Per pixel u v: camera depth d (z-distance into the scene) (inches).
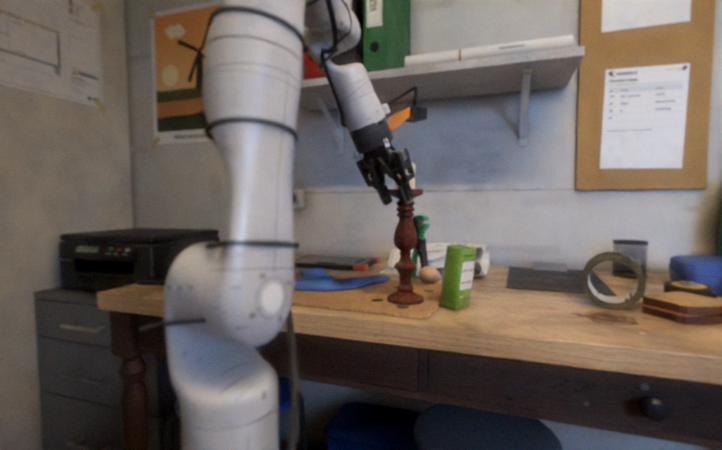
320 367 31.61
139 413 38.83
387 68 44.20
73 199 62.92
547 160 49.02
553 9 47.76
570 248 48.77
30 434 57.80
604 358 23.41
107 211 68.33
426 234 54.72
